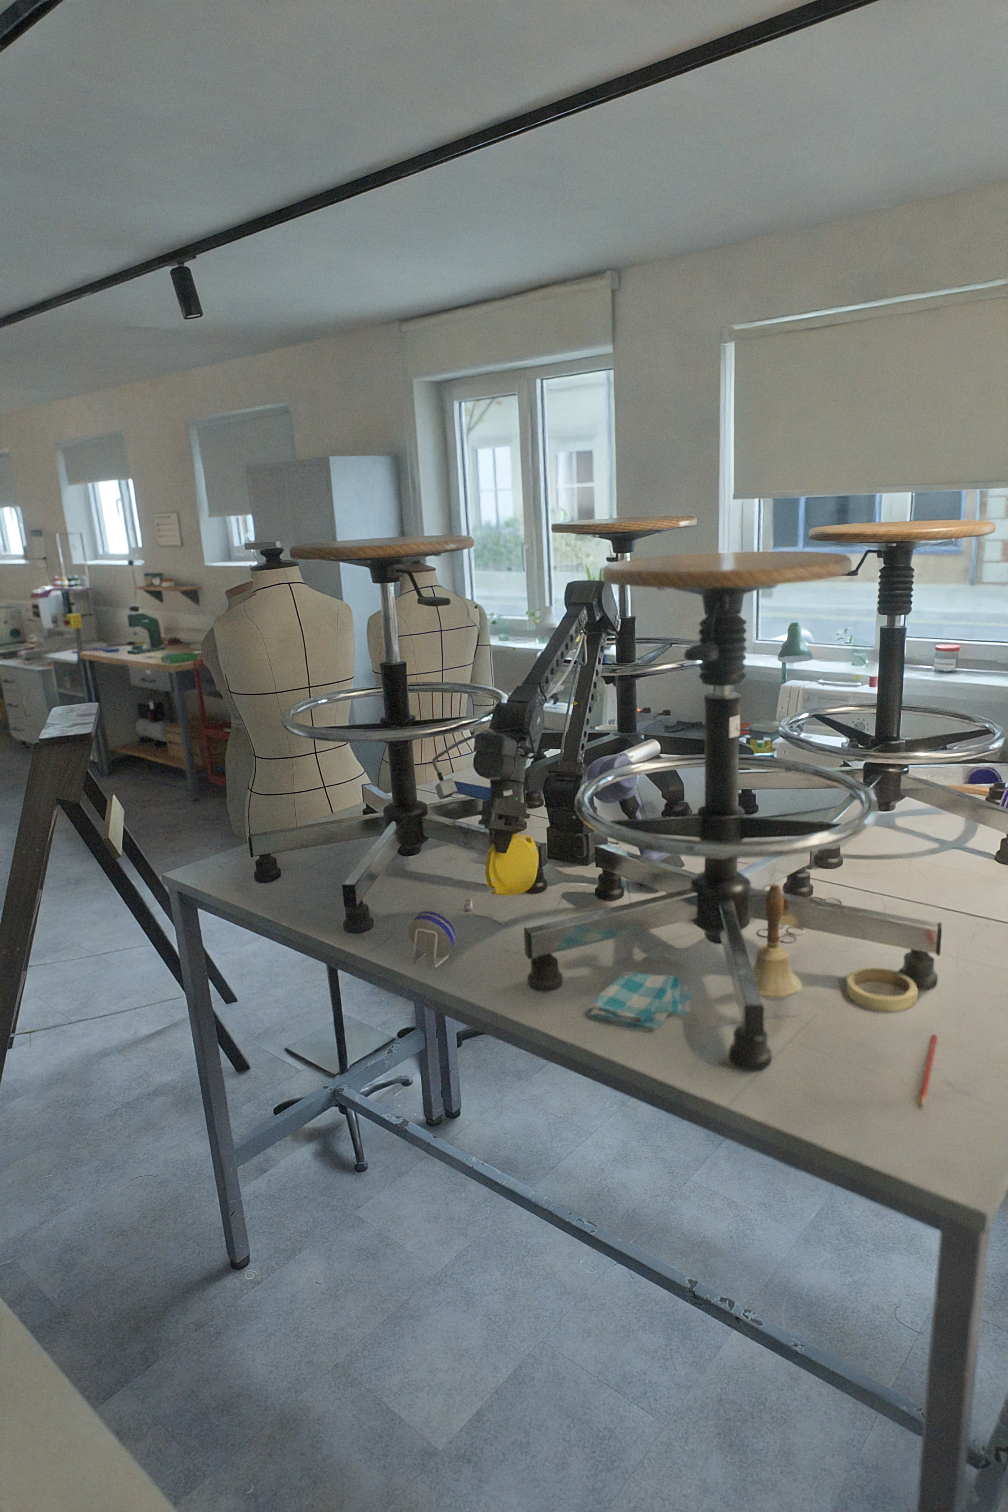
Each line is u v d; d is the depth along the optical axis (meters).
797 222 3.270
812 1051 1.241
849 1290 2.077
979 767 2.057
